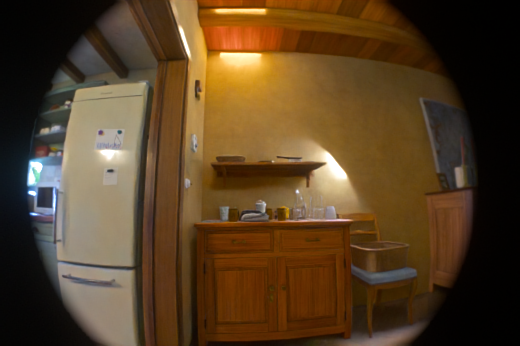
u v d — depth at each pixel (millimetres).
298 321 1266
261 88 2036
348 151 1979
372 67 2156
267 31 1846
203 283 1276
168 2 882
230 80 2034
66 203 1143
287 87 2052
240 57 2083
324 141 1982
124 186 1180
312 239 1347
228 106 1989
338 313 1284
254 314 1264
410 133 2052
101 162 1194
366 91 2098
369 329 1252
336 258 1340
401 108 2094
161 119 1222
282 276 1307
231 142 1934
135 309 1092
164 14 935
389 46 1923
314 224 1345
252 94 2021
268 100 2019
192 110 1513
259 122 1979
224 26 1672
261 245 1326
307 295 1297
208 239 1315
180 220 1171
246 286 1289
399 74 2168
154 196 1146
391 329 1281
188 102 1396
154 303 1060
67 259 1091
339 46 2008
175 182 1168
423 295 1735
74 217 1134
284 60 2102
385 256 1349
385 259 1351
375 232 1776
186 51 1253
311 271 1323
